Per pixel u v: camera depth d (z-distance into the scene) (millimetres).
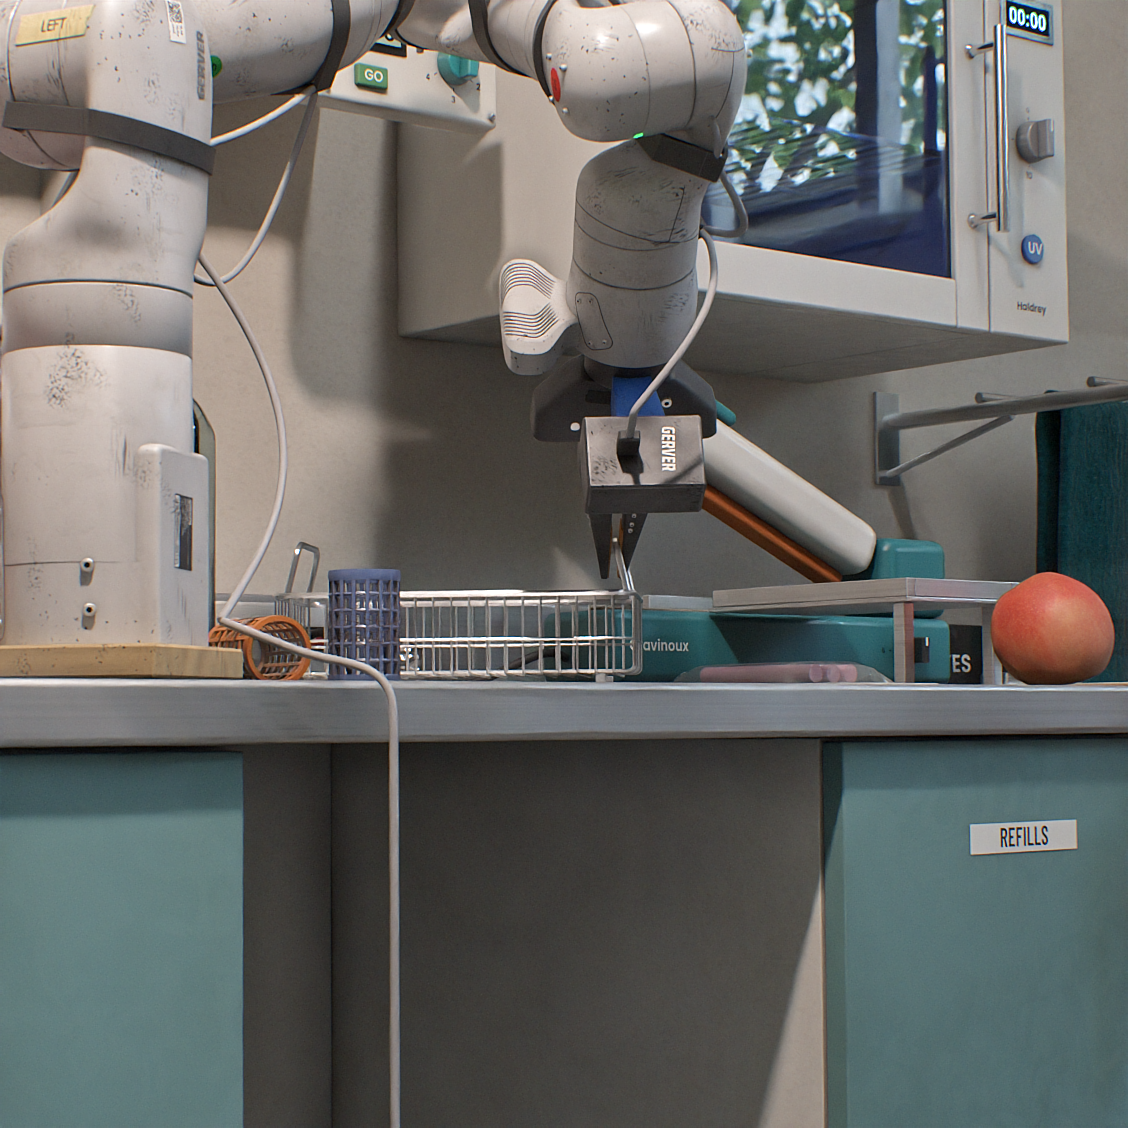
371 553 1981
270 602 1904
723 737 1341
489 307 1911
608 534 1514
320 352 1960
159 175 1175
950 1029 1457
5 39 1179
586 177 1344
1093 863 1550
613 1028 1556
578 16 1282
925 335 2020
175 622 1170
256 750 1769
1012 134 2040
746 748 1471
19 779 1082
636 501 1360
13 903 1078
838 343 2059
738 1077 1467
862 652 1885
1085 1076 1534
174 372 1179
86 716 1092
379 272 2001
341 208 1980
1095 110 2607
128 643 1131
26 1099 1077
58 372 1155
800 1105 1426
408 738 1204
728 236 1364
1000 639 1635
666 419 1366
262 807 1769
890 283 1935
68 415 1153
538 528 2093
